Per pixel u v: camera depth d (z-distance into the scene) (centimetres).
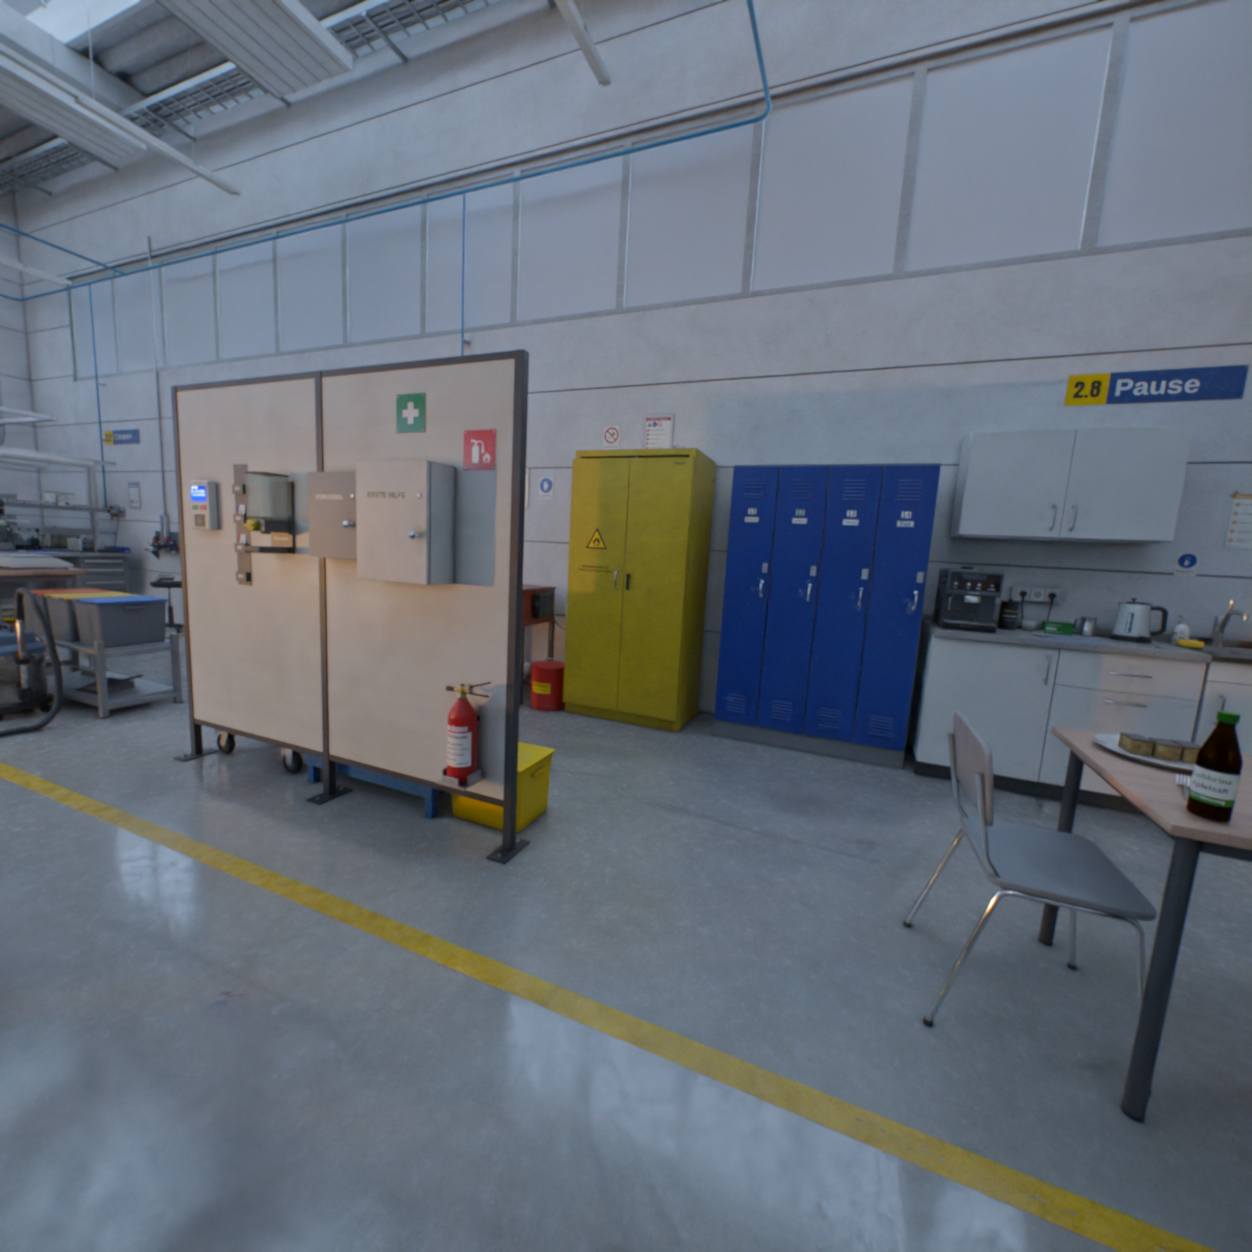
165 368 653.6
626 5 400.6
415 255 500.8
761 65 325.0
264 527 238.2
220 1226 97.6
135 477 694.5
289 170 542.3
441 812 250.9
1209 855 250.3
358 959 161.0
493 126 451.8
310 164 531.1
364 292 528.0
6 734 310.4
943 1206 106.8
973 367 341.9
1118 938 189.1
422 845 223.0
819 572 341.5
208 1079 123.5
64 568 412.2
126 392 683.3
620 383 432.3
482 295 478.0
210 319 616.9
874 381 363.7
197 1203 100.8
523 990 153.0
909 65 341.1
